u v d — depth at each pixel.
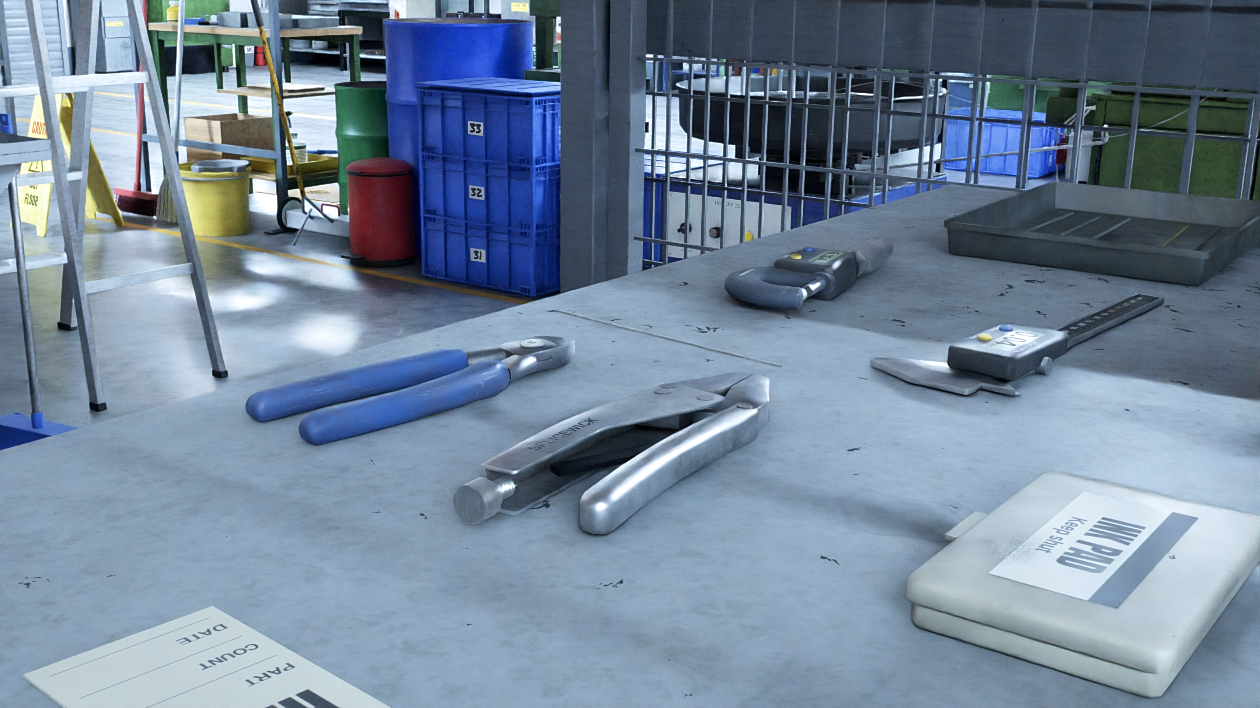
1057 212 1.055
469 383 0.576
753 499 0.482
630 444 0.530
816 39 1.450
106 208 5.889
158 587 0.408
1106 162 3.777
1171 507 0.438
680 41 1.550
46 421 3.133
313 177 6.039
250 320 4.373
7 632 0.379
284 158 5.740
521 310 0.739
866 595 0.409
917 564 0.431
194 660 0.364
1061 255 0.857
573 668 0.364
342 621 0.389
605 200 1.586
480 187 4.758
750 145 3.033
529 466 0.466
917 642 0.381
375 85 5.995
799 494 0.487
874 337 0.695
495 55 5.183
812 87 3.536
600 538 0.447
